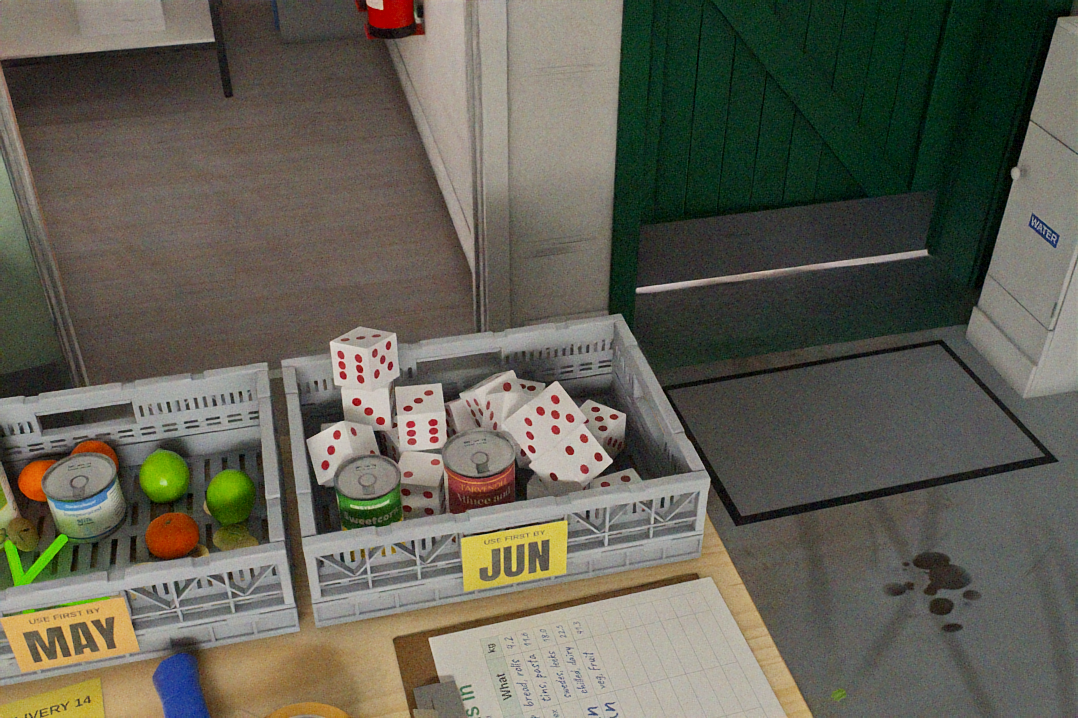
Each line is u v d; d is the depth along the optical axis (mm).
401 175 3753
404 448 1251
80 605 1031
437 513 1233
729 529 2457
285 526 1153
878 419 2750
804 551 2406
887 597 2305
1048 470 2614
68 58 4020
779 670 1097
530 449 1176
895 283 3234
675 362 2935
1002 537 2442
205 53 4582
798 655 2187
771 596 2306
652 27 2526
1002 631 2237
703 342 2999
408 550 1104
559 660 1101
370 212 3555
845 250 3304
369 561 1093
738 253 3216
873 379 2877
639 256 3139
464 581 1134
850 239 3285
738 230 3170
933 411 2777
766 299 3163
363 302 3151
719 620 1142
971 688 2128
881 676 2149
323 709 992
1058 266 2638
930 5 2934
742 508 2503
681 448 1174
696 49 2846
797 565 2374
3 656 1047
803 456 2642
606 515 1136
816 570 2363
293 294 3182
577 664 1097
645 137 2683
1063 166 2573
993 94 2984
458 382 1356
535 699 1065
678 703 1062
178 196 3630
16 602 1014
